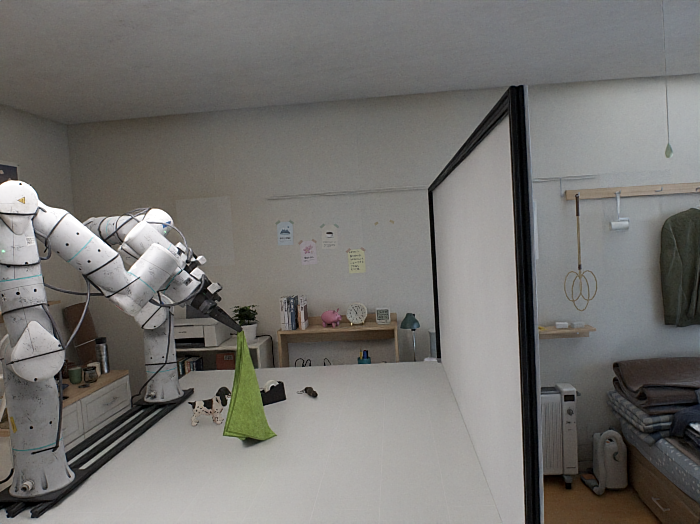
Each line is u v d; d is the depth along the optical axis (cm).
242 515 124.6
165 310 208.0
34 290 130.2
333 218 329.0
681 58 275.0
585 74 297.6
